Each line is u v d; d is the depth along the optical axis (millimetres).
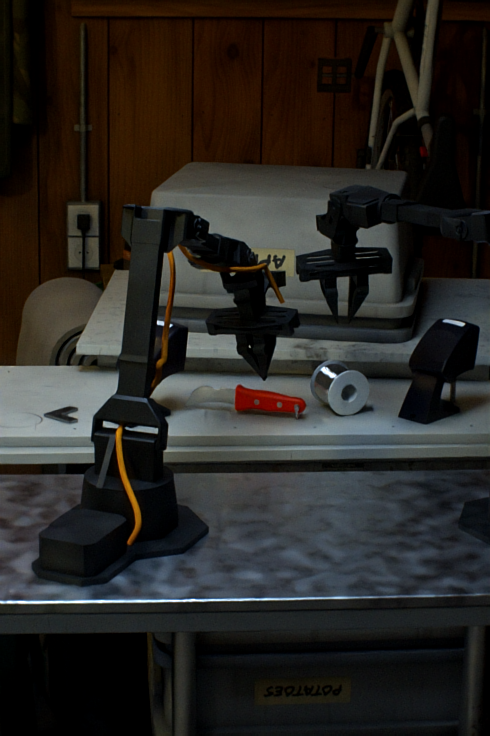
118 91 4447
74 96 4441
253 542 2249
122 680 3759
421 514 2360
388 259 2602
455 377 2695
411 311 2953
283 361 2939
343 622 2087
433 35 3680
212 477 2497
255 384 2878
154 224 2225
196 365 2953
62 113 4450
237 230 2966
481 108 4522
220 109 4483
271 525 2311
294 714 2870
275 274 2656
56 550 2106
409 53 4006
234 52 4444
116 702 3846
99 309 3152
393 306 2928
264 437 2613
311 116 4508
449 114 3551
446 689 2887
